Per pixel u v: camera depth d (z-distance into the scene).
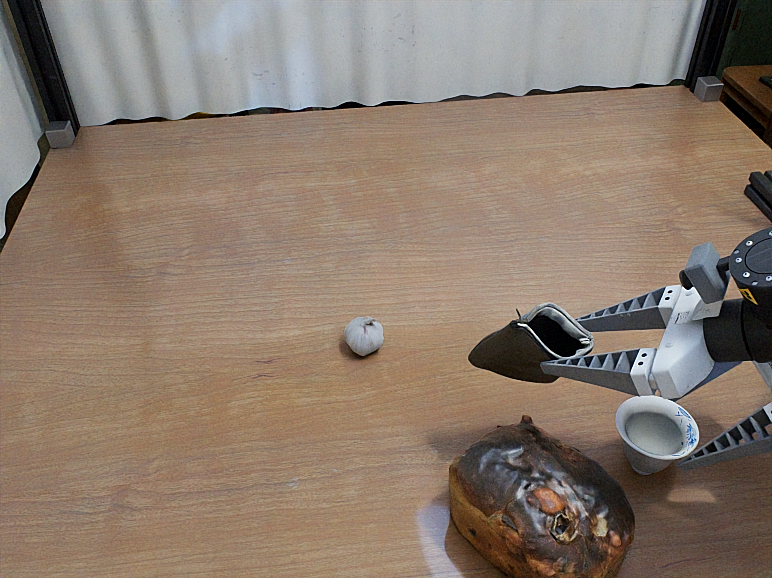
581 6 1.382
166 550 0.711
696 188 1.193
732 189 1.189
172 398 0.861
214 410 0.846
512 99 1.453
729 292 0.992
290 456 0.795
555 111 1.410
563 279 1.019
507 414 0.835
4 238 2.281
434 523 0.729
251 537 0.720
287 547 0.711
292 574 0.690
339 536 0.720
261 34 1.346
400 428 0.822
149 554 0.708
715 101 1.432
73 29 1.280
